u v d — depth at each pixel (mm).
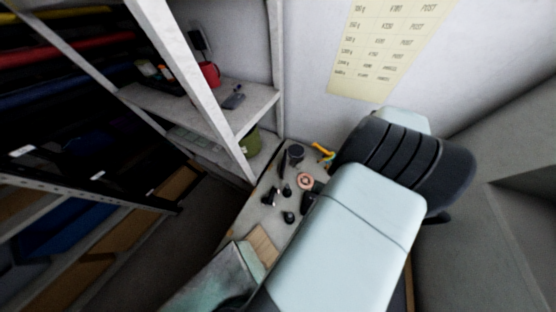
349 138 131
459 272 277
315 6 344
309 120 652
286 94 602
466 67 299
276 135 848
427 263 342
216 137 392
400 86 382
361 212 104
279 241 495
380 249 91
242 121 433
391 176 111
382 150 114
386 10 294
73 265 869
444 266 305
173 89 547
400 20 295
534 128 254
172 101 554
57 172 776
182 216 1361
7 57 472
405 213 97
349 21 334
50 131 593
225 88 598
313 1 339
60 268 762
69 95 590
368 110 477
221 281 260
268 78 584
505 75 282
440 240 333
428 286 320
